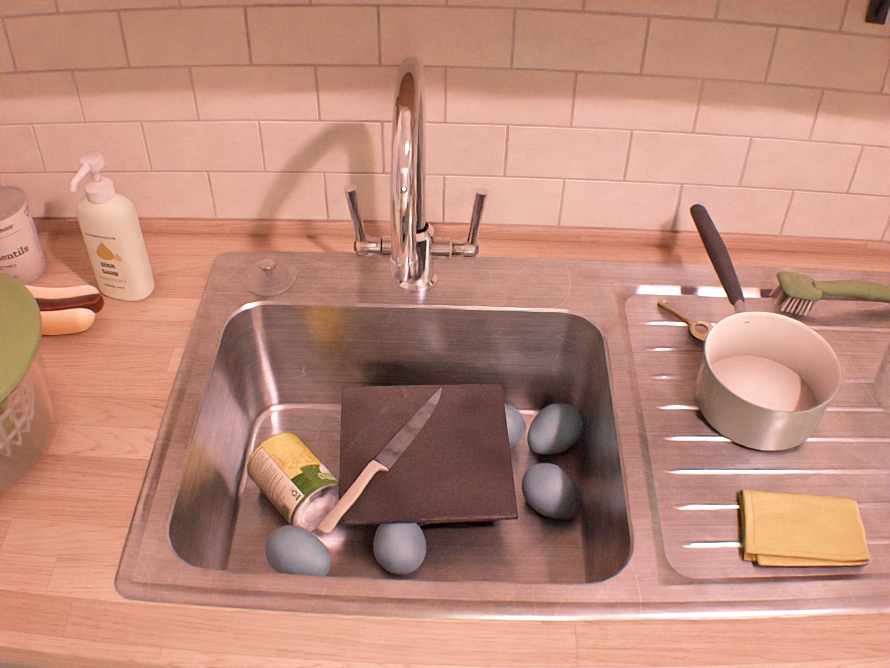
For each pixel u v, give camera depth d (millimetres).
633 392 969
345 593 783
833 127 1032
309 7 948
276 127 1057
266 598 775
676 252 1154
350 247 1149
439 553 1014
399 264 812
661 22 950
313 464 1020
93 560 800
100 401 947
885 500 868
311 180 1111
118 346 1010
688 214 1132
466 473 1022
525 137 1060
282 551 949
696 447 921
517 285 1096
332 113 1043
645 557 815
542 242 1163
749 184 1096
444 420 1076
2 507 838
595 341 1058
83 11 949
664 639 755
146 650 735
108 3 942
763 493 861
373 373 1137
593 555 984
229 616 764
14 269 1065
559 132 1054
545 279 1105
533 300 1076
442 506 988
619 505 889
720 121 1034
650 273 1118
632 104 1024
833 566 811
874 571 806
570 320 1071
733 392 968
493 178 1103
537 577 992
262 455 1027
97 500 851
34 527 823
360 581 793
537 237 1159
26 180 1113
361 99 1029
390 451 1036
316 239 1160
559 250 1152
